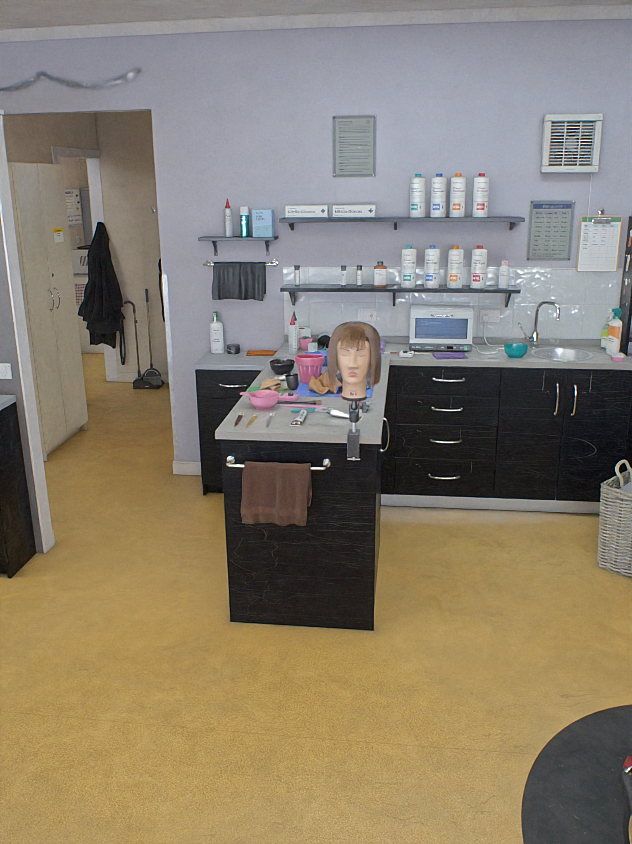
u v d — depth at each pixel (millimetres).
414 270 4246
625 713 2673
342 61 4113
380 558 3839
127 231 6872
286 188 4355
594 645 3092
